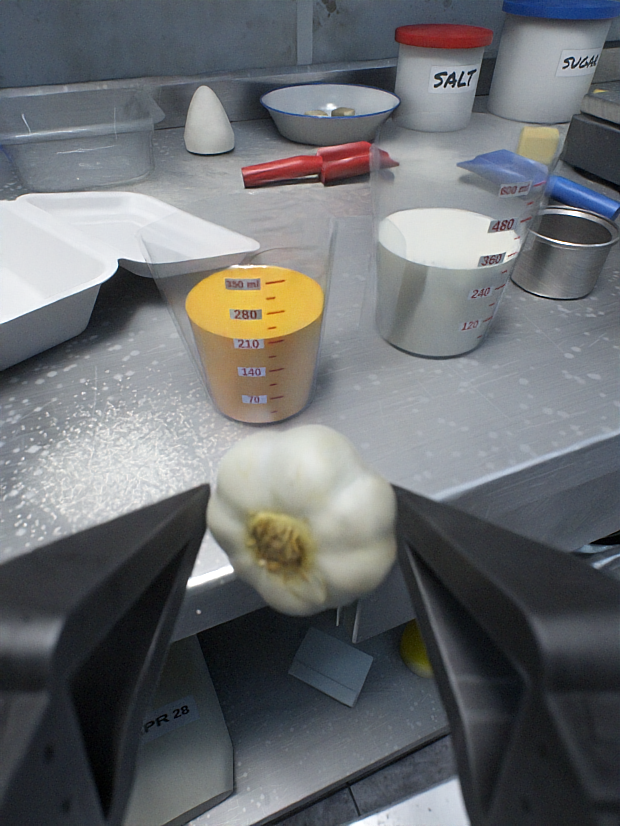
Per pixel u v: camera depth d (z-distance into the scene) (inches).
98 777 3.55
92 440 10.98
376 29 29.53
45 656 2.60
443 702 4.09
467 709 3.75
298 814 34.43
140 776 25.01
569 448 10.87
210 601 8.97
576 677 2.61
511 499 11.11
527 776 2.82
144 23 25.35
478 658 4.06
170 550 4.37
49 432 11.16
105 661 4.01
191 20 25.99
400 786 35.57
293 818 34.28
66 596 2.90
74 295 12.45
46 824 2.60
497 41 32.66
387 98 27.51
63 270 14.36
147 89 26.52
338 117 23.93
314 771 29.63
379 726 31.32
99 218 18.16
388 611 15.28
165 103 27.23
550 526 15.95
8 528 9.37
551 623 2.70
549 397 12.03
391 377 12.55
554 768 2.53
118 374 12.61
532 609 2.78
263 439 4.98
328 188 21.66
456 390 12.21
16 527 9.39
